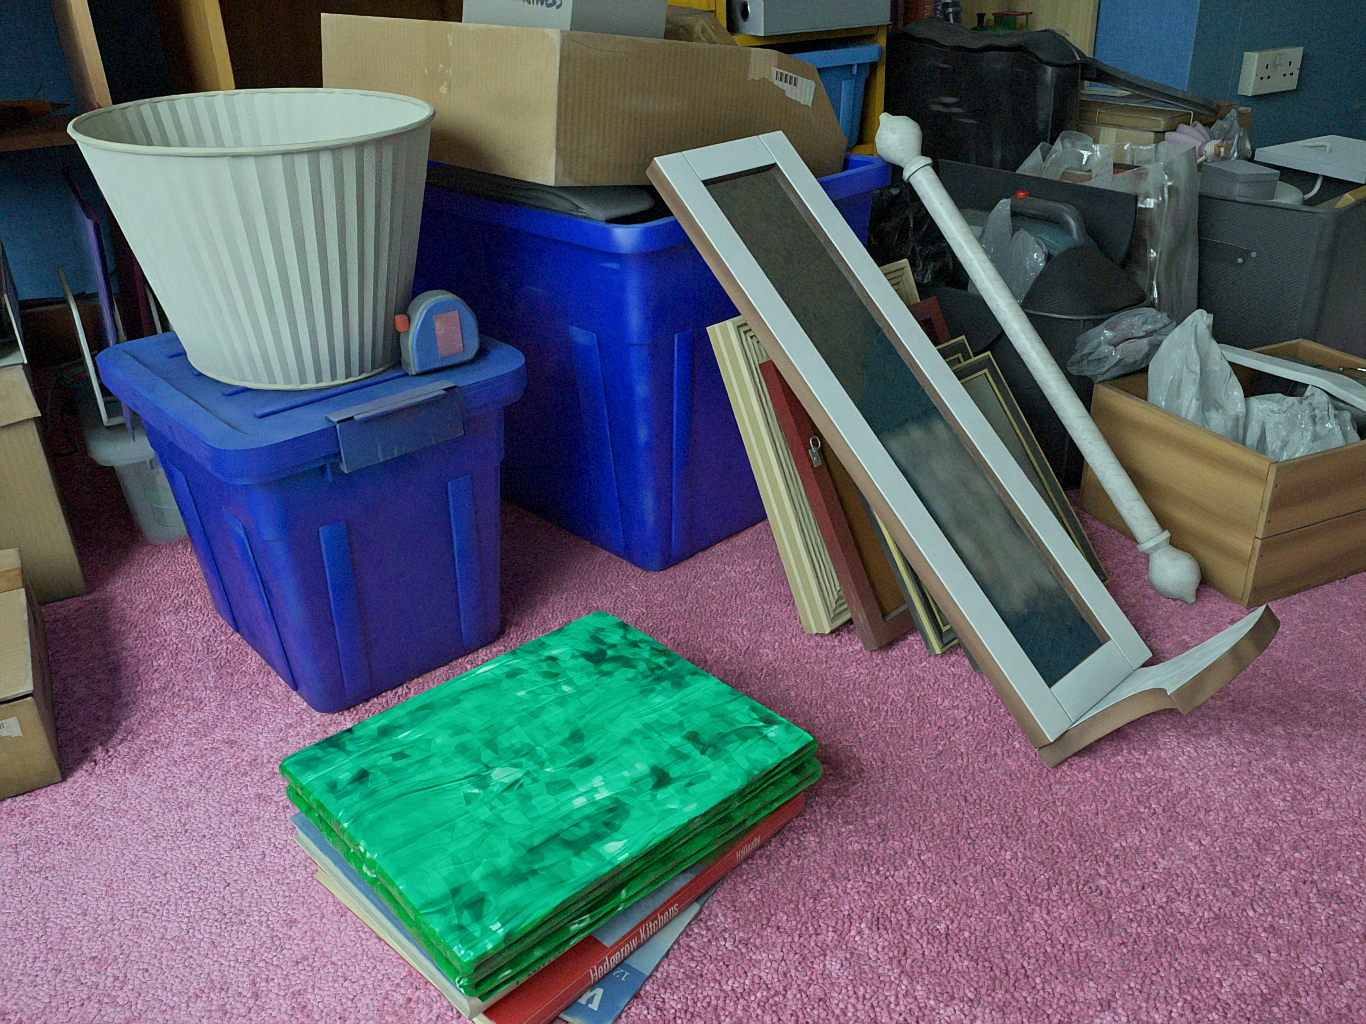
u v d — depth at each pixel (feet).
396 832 2.673
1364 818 3.102
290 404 3.299
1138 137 6.304
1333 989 2.622
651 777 2.832
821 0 6.145
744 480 4.513
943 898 2.907
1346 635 3.859
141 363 3.702
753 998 2.659
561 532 4.714
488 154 3.731
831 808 3.214
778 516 3.875
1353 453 3.888
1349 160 5.694
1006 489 3.665
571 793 2.792
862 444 3.462
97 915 2.966
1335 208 4.990
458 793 2.795
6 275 4.296
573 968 2.639
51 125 5.686
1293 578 4.036
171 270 3.271
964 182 5.577
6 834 3.248
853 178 4.189
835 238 3.847
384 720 3.074
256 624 3.775
